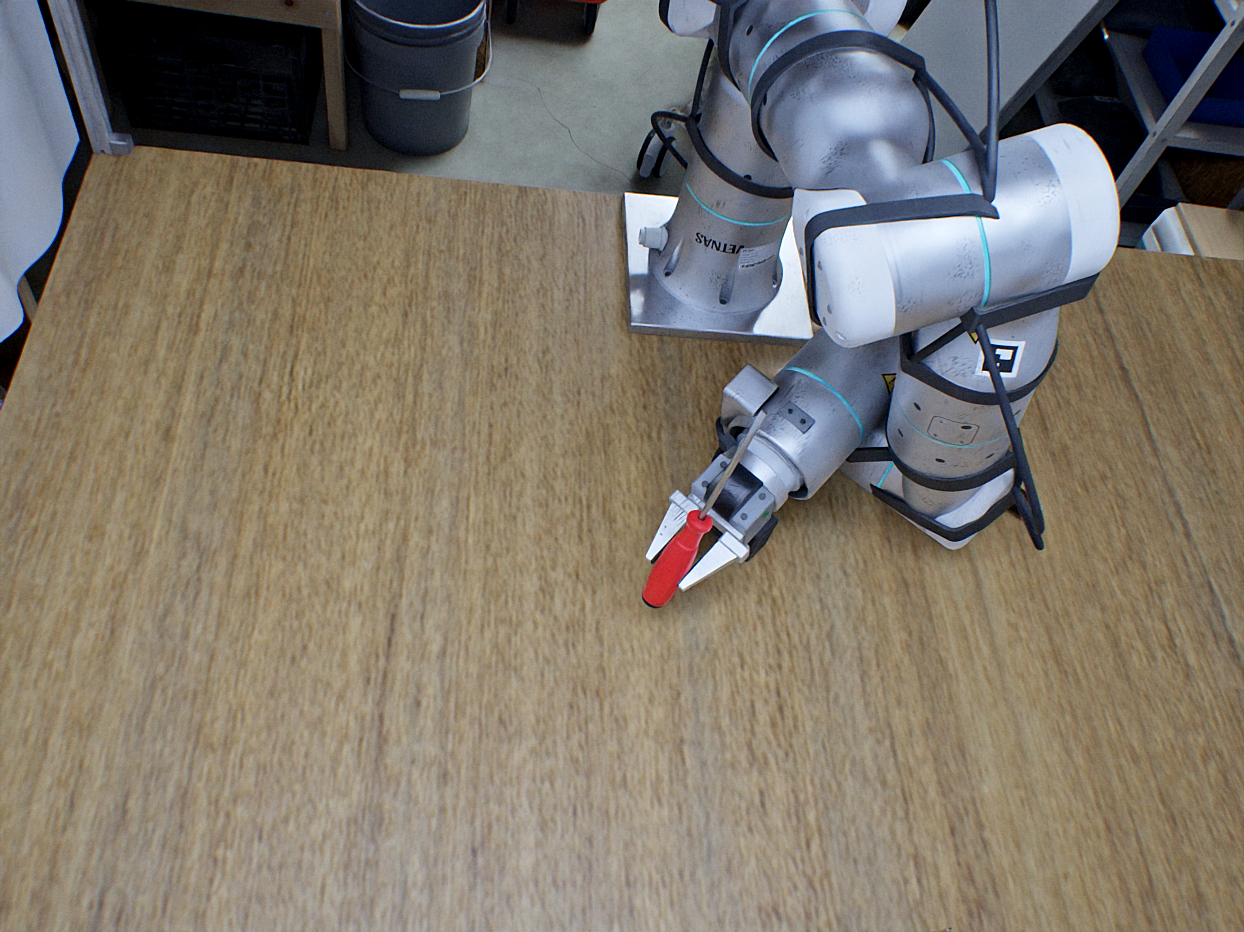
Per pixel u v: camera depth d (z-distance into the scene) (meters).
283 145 2.527
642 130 2.770
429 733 0.903
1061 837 0.942
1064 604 1.080
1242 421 1.267
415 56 2.325
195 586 0.942
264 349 1.096
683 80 2.915
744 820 0.905
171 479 0.996
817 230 0.651
